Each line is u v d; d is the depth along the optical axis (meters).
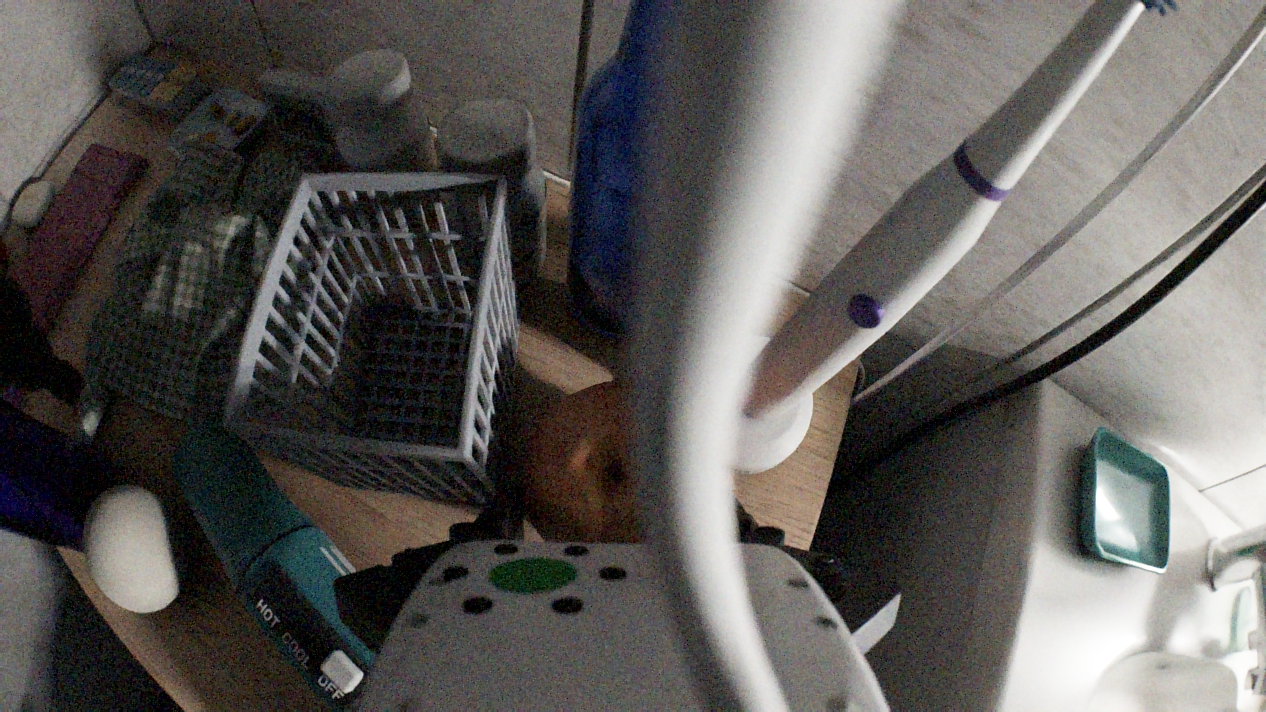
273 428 0.124
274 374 0.152
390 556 0.210
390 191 0.175
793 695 0.067
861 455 0.474
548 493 0.176
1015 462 0.256
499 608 0.091
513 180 0.206
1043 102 0.080
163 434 0.200
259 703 0.159
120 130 0.272
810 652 0.080
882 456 0.306
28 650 0.214
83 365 0.195
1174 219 0.146
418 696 0.062
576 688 0.067
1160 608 0.208
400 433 0.232
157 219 0.233
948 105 0.174
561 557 0.120
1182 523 0.241
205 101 0.281
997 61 0.147
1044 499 0.227
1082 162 0.158
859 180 0.227
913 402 0.362
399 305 0.256
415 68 0.273
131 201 0.249
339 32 0.261
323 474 0.184
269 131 0.296
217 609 0.173
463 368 0.254
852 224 0.252
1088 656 0.189
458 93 0.281
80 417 0.170
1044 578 0.207
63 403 0.180
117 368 0.192
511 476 0.238
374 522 0.214
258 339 0.139
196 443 0.166
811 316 0.174
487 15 0.224
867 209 0.240
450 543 0.149
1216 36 0.078
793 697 0.066
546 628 0.084
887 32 0.161
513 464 0.240
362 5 0.237
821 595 0.104
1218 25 0.074
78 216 0.221
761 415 0.241
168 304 0.214
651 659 0.076
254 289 0.218
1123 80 0.120
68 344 0.196
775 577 0.112
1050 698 0.177
